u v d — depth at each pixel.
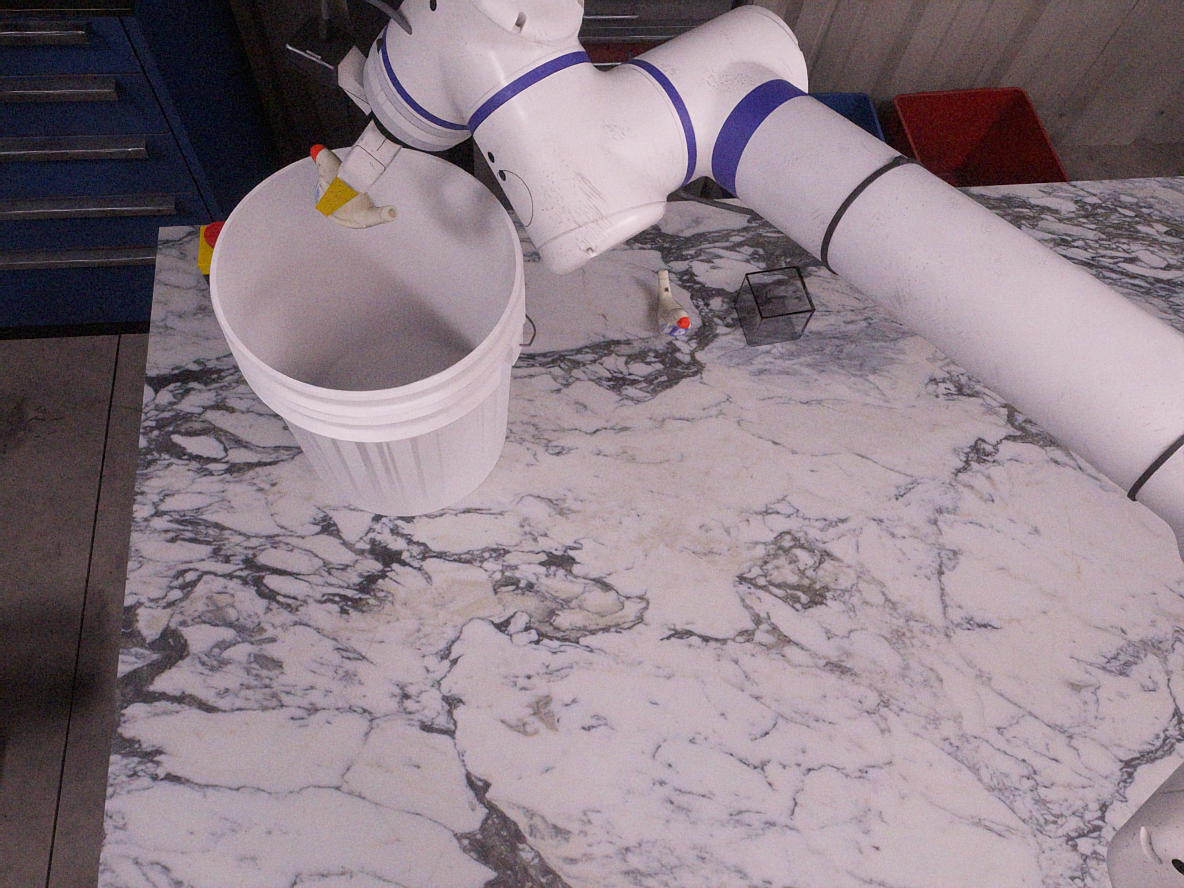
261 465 1.168
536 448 1.207
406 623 1.094
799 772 1.052
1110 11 2.192
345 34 0.723
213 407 1.199
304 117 2.231
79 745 1.748
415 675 1.069
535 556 1.142
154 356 1.225
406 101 0.668
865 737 1.075
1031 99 2.435
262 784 1.006
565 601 1.120
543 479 1.188
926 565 1.174
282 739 1.028
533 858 0.994
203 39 1.704
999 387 0.544
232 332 0.844
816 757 1.061
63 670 1.805
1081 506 1.227
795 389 1.274
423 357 1.246
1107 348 0.493
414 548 1.135
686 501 1.189
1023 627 1.148
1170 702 1.119
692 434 1.232
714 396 1.260
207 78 1.714
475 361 0.872
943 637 1.135
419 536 1.143
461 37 0.602
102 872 0.958
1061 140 2.599
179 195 1.699
